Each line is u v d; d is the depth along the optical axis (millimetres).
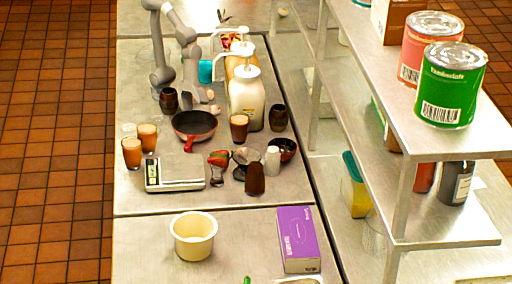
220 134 3289
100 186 4422
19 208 4241
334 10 2633
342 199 2948
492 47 6040
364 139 2521
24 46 5785
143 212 2846
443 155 1949
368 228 2760
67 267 3879
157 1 3243
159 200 2905
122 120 3352
